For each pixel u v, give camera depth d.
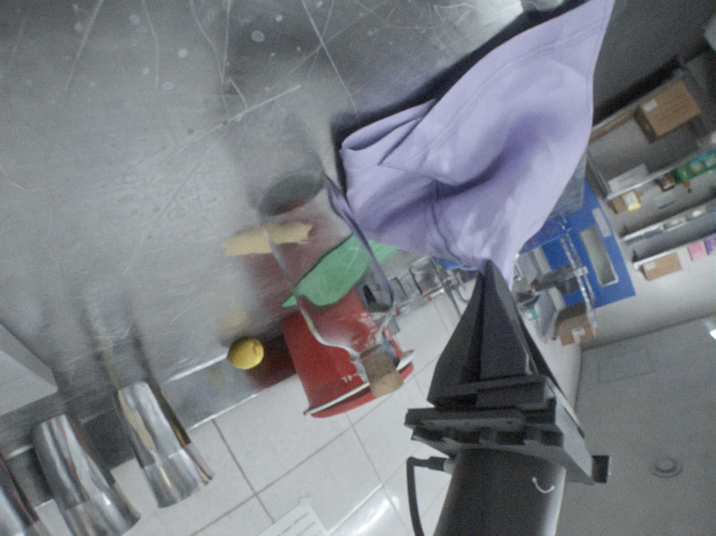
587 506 1.199
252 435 0.571
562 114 0.096
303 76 0.058
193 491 0.324
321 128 0.084
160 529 0.414
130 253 0.097
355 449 0.703
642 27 0.726
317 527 0.587
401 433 0.805
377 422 0.765
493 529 0.087
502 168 0.118
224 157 0.077
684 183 1.462
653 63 1.049
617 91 1.391
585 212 2.358
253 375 0.592
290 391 0.648
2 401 0.096
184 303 0.182
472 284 1.330
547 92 0.089
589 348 2.942
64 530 0.316
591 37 0.052
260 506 0.535
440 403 0.135
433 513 0.798
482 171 0.127
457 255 0.140
